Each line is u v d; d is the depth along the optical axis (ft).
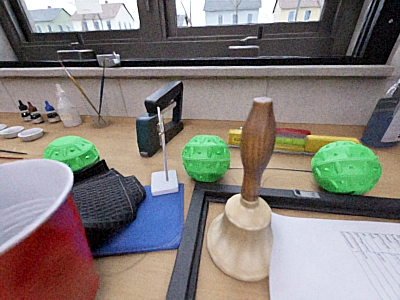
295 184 0.933
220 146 0.838
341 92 1.436
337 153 0.765
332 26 1.750
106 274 0.591
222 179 0.981
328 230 0.699
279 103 1.556
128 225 0.736
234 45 1.925
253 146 0.424
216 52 1.987
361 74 1.293
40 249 0.322
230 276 0.577
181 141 1.368
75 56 2.015
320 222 0.730
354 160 0.720
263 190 0.820
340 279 0.558
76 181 0.911
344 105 1.481
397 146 1.227
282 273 0.567
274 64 1.445
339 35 1.742
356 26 1.687
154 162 1.137
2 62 1.826
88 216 0.687
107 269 0.604
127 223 0.719
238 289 0.546
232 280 0.567
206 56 2.023
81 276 0.448
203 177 0.855
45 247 0.330
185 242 0.616
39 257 0.324
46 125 1.712
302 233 0.690
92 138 1.450
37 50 2.304
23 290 0.321
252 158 0.442
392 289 0.532
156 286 0.558
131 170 1.071
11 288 0.303
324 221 0.734
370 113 1.480
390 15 1.192
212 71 1.444
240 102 1.605
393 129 1.125
